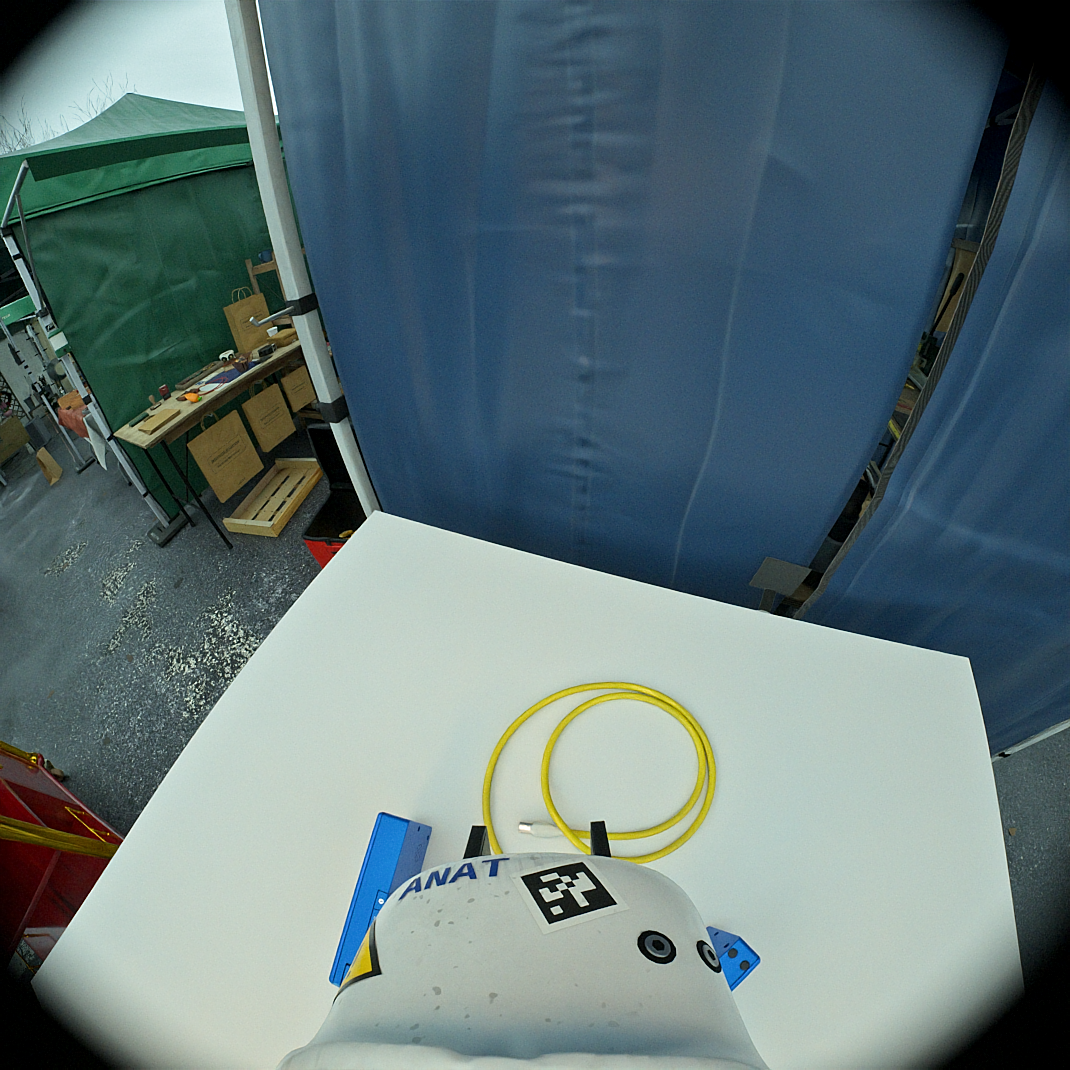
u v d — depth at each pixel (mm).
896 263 253
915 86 139
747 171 267
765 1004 160
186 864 246
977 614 426
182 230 1481
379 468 787
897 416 897
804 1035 131
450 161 355
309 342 627
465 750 371
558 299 436
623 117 273
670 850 279
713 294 365
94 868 558
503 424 598
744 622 458
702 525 573
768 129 229
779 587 592
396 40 254
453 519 814
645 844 291
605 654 445
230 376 1686
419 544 588
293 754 359
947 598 432
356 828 307
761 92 207
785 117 214
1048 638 350
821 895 219
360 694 417
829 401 380
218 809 300
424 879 64
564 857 67
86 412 1889
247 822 296
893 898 193
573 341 466
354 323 567
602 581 522
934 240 217
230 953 191
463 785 344
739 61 194
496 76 272
